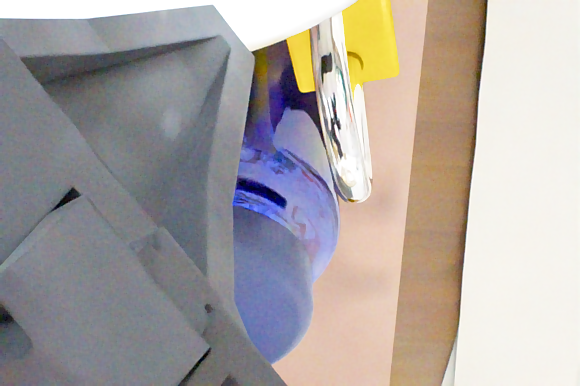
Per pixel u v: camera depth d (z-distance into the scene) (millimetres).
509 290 453
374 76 302
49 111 144
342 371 483
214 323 150
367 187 264
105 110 193
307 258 317
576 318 462
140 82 202
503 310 459
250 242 303
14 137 140
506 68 395
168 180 197
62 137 144
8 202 137
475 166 419
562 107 404
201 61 214
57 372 127
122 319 127
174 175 199
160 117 202
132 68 202
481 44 394
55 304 125
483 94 401
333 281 454
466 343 470
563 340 469
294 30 227
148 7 236
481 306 458
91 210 128
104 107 193
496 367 478
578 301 457
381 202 432
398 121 411
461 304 458
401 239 442
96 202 144
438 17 388
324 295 458
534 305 458
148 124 199
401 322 468
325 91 254
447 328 470
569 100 402
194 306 135
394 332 472
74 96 190
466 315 461
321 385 488
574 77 397
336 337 472
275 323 314
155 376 128
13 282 124
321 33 260
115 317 127
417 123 413
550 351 472
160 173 197
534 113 406
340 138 254
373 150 418
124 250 129
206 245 177
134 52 196
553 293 454
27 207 138
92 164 145
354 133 255
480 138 412
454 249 446
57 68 180
